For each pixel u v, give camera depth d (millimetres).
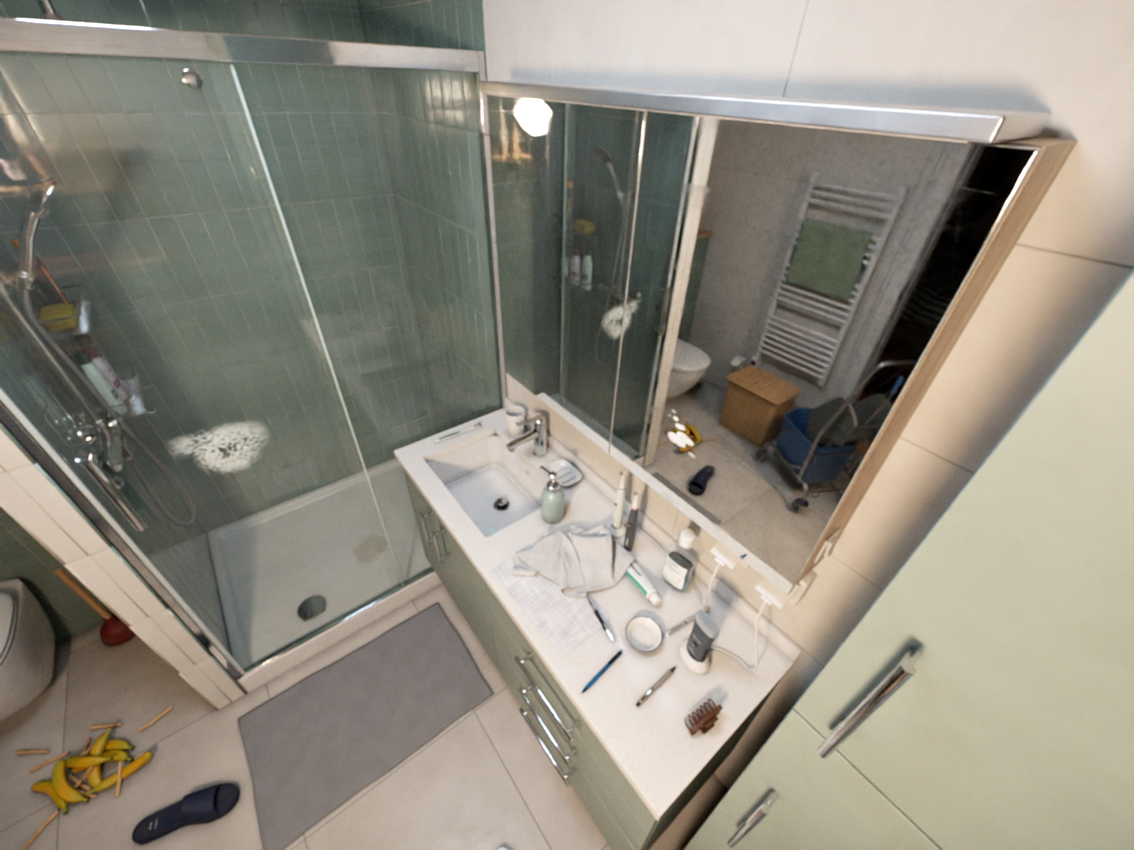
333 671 1863
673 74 824
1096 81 471
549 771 1626
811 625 1032
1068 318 547
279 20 1566
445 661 1911
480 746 1679
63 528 1151
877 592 874
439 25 1325
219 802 1512
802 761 603
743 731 1299
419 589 2128
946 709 416
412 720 1733
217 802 1512
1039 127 484
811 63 656
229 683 1714
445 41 1330
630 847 1130
